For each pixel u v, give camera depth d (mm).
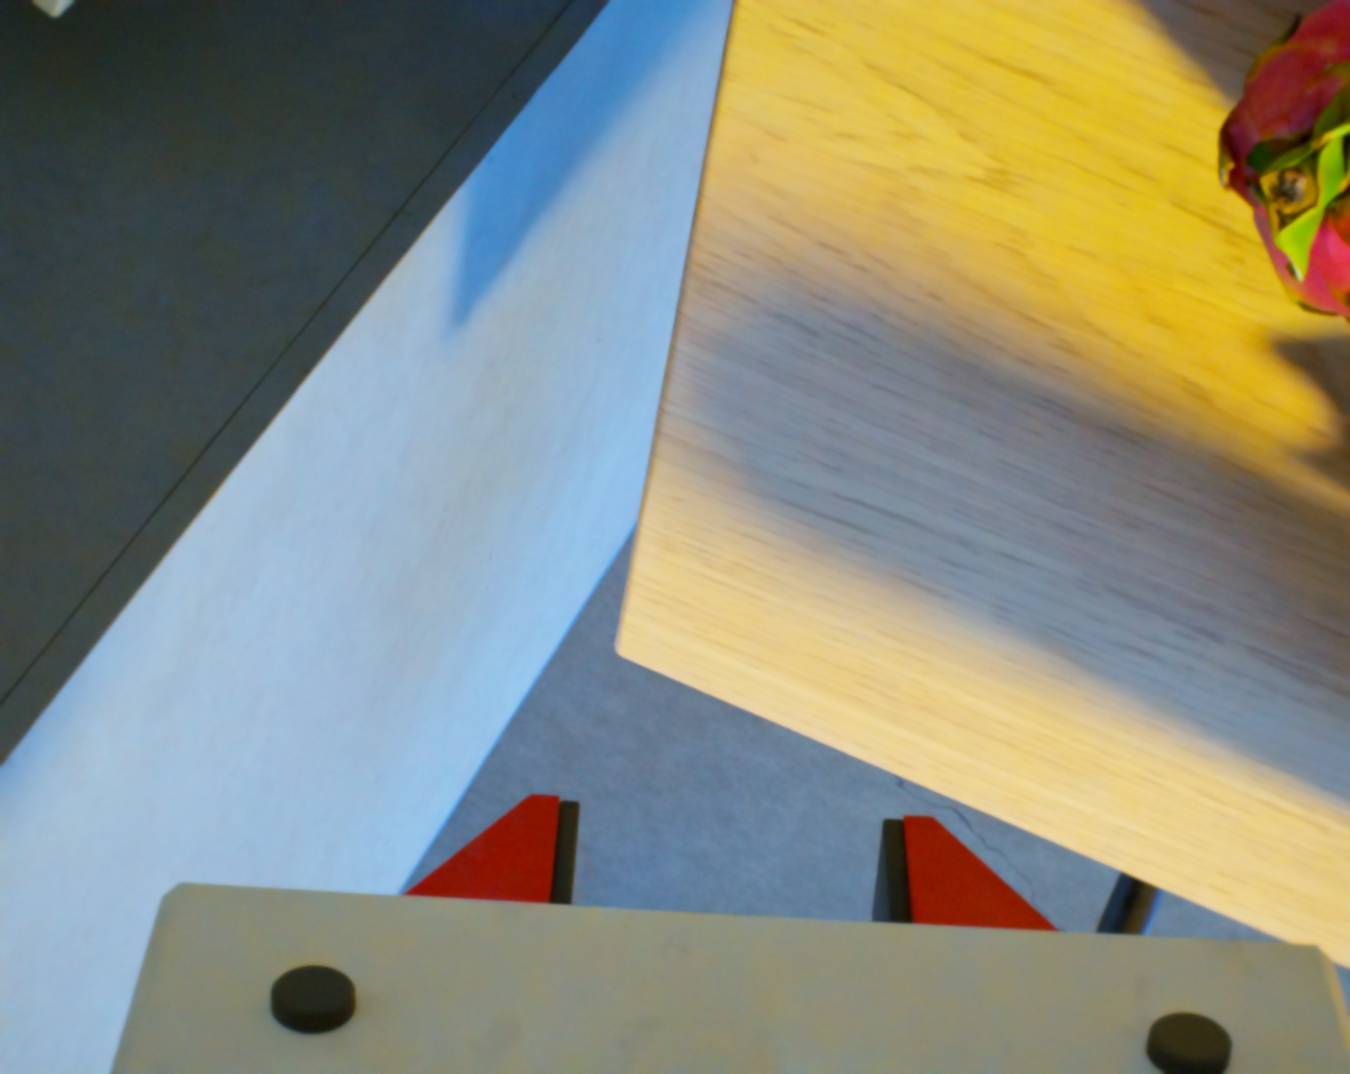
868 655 835
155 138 910
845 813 2140
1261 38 631
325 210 897
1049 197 688
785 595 832
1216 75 643
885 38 676
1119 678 796
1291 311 681
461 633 1156
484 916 207
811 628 837
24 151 898
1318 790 793
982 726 835
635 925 207
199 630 846
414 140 925
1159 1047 195
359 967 201
